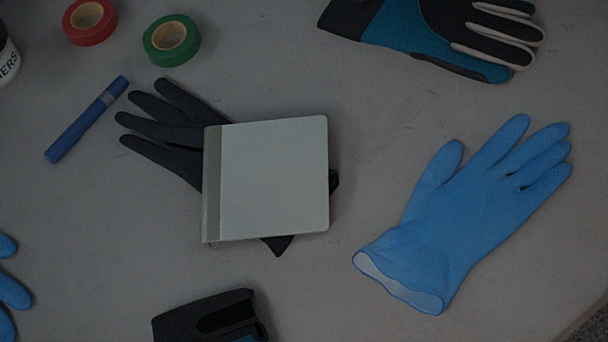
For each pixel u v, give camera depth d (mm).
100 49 1576
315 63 1481
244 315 1302
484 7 1445
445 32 1429
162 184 1442
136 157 1471
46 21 1625
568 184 1315
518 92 1391
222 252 1374
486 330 1251
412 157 1380
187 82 1513
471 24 1433
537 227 1298
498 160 1344
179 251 1388
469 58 1411
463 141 1375
